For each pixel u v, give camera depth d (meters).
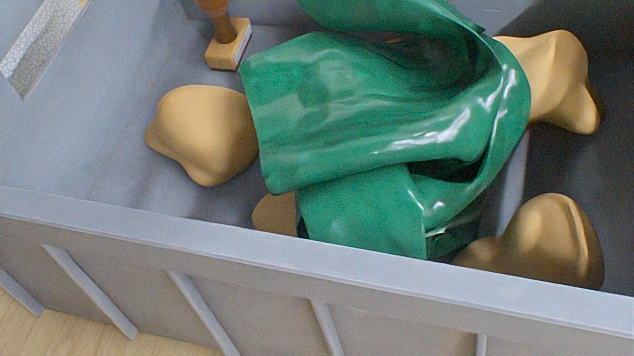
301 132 0.386
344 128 0.370
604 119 0.455
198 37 0.586
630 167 0.444
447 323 0.263
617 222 0.424
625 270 0.405
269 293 0.323
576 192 0.440
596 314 0.235
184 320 0.393
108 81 0.507
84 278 0.373
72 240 0.306
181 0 0.584
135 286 0.370
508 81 0.401
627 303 0.235
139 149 0.525
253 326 0.367
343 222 0.352
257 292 0.326
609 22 0.478
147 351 0.443
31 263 0.389
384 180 0.357
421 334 0.310
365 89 0.397
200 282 0.337
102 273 0.368
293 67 0.422
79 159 0.488
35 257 0.378
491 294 0.246
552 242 0.346
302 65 0.421
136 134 0.534
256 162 0.498
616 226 0.422
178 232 0.284
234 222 0.472
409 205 0.350
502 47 0.414
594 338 0.238
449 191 0.371
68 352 0.453
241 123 0.470
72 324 0.464
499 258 0.373
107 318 0.435
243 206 0.478
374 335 0.328
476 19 0.509
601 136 0.461
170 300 0.372
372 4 0.402
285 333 0.362
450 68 0.412
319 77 0.411
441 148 0.350
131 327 0.428
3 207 0.308
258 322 0.360
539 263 0.349
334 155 0.348
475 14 0.506
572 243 0.351
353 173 0.355
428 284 0.252
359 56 0.419
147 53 0.552
